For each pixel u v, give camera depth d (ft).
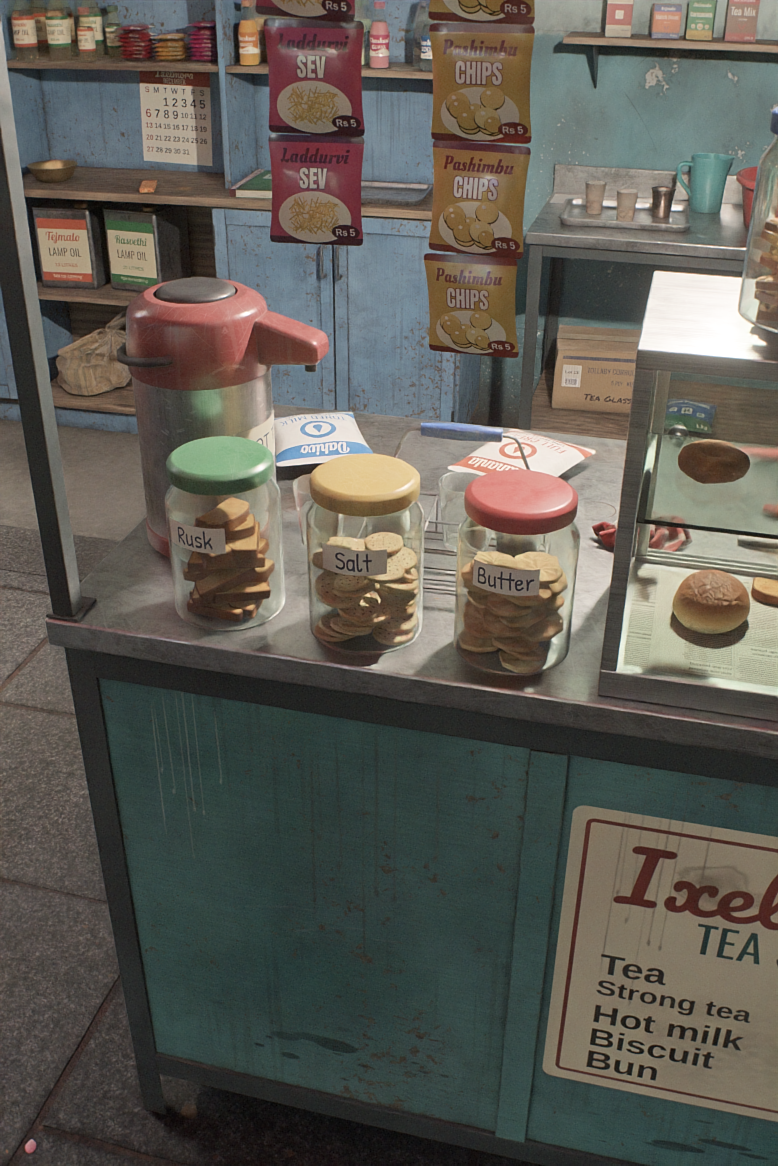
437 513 4.575
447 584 4.282
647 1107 4.594
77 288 12.315
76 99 12.106
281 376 11.757
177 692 4.136
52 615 4.059
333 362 11.517
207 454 3.851
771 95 10.438
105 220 11.918
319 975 4.699
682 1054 4.389
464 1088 4.823
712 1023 4.267
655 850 3.930
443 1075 4.802
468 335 3.206
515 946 4.293
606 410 11.131
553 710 3.691
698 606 3.766
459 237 3.076
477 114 2.907
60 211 11.905
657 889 4.013
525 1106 4.741
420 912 4.369
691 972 4.166
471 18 2.800
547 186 11.359
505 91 2.852
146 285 12.103
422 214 10.567
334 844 4.307
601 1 10.418
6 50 11.419
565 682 3.741
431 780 4.033
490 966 4.417
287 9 2.896
